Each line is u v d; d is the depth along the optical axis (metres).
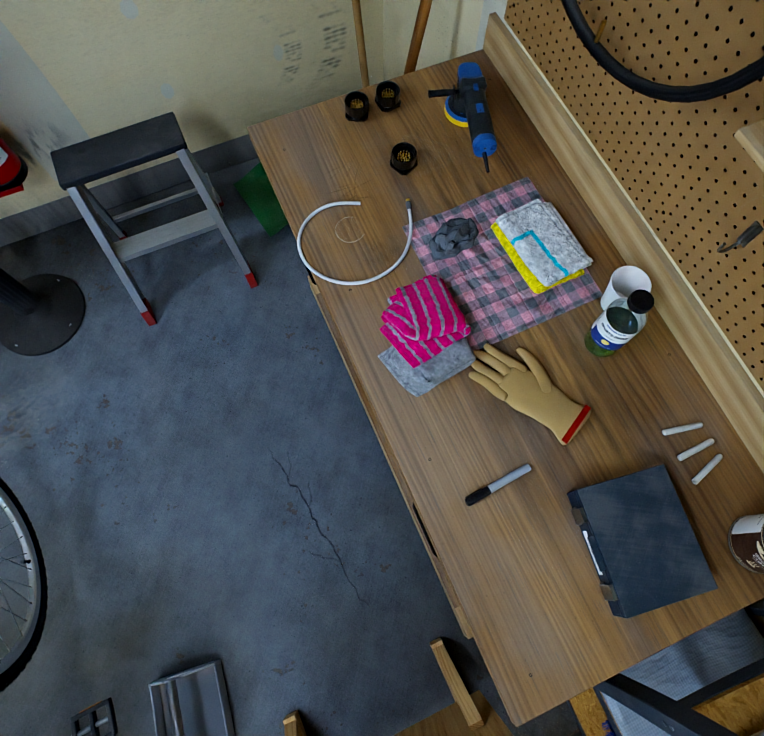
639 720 1.240
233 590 1.815
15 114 1.783
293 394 2.034
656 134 0.981
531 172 1.302
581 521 0.993
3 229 2.162
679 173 0.967
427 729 1.552
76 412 2.009
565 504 1.051
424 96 1.375
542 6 1.132
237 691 1.719
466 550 1.023
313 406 2.020
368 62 2.177
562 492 1.059
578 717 1.596
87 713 1.406
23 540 1.666
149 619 1.785
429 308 1.119
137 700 1.710
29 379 2.049
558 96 1.243
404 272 1.213
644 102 0.977
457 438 1.091
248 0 1.760
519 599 0.996
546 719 1.698
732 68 0.801
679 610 0.991
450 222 1.221
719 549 1.026
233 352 2.088
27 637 1.506
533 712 0.938
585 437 1.094
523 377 1.116
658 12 0.879
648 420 1.106
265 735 1.680
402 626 1.782
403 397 1.119
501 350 1.154
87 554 1.849
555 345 1.158
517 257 1.207
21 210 2.117
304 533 1.874
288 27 1.902
